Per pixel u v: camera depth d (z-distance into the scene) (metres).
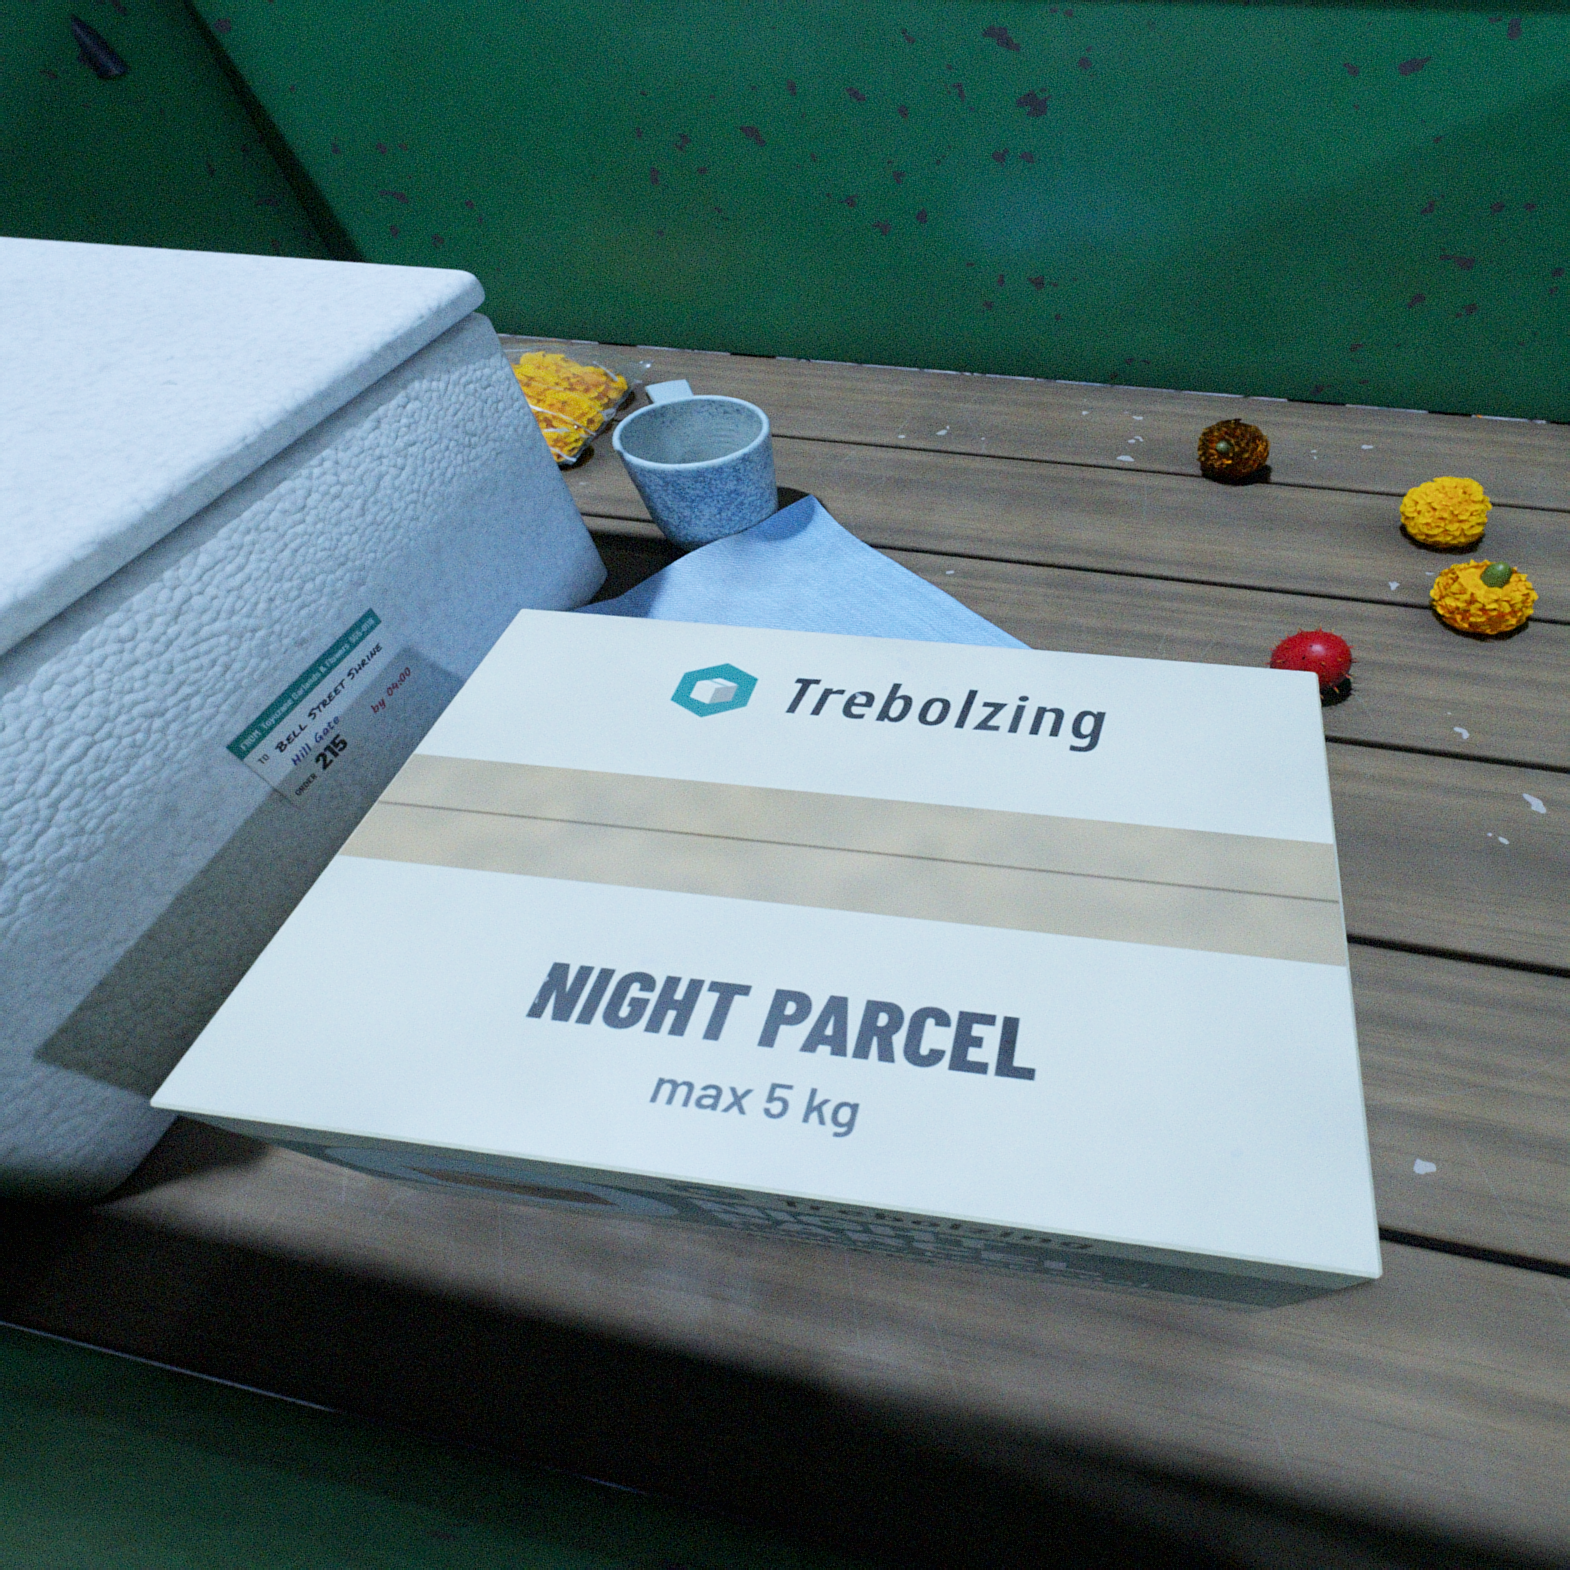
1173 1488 0.312
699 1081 0.264
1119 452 0.742
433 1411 0.330
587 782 0.338
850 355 0.842
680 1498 0.313
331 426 0.411
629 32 0.662
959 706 0.362
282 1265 0.361
